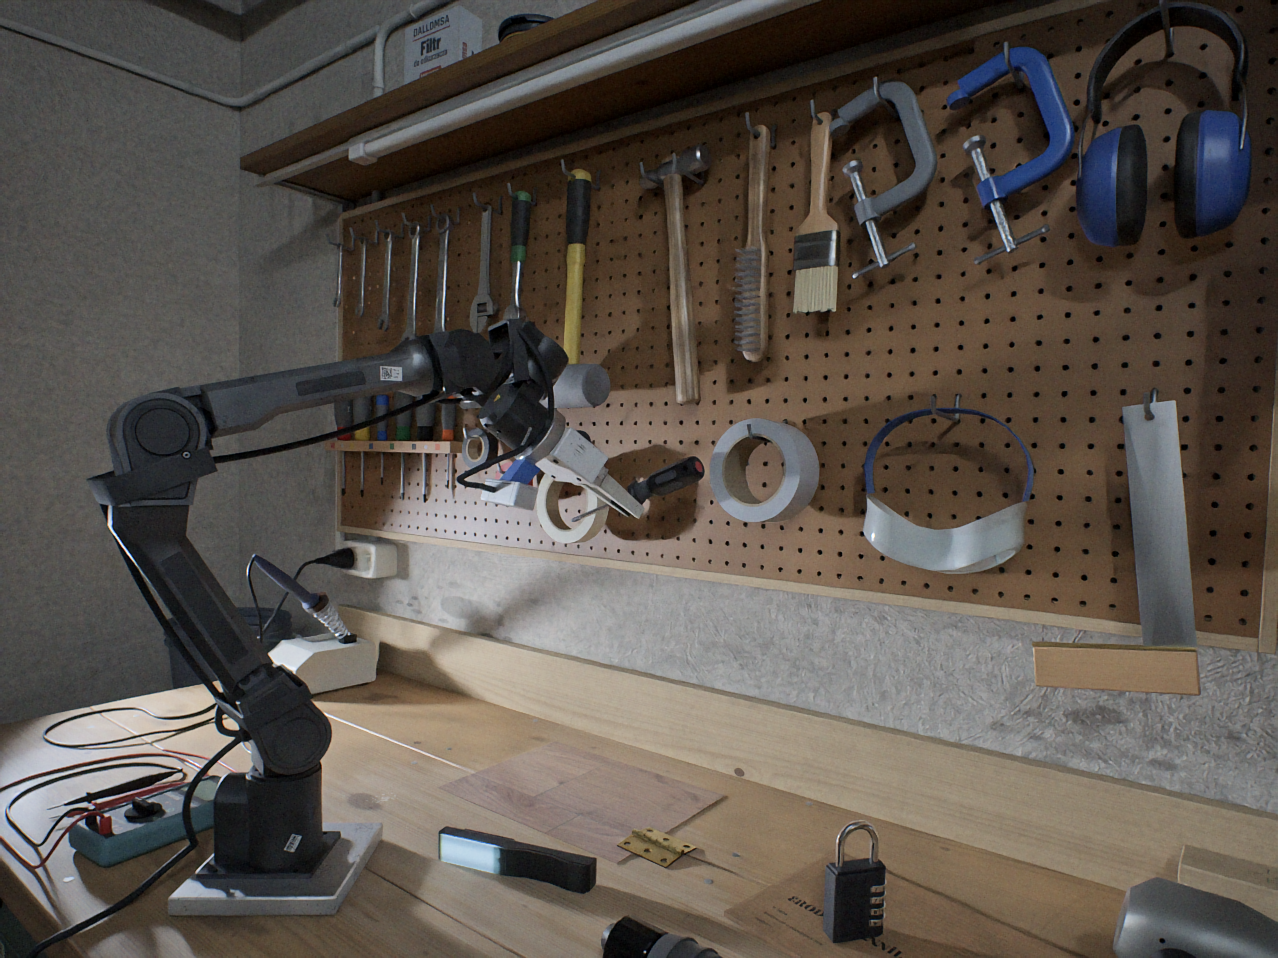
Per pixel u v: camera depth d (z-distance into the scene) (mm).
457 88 1006
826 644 926
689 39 816
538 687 1179
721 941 639
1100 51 719
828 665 925
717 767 993
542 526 1085
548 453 846
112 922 639
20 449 1443
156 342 1620
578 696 1131
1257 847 666
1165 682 663
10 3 1390
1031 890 726
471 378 781
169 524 622
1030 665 793
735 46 888
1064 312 744
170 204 1627
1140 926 527
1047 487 757
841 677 916
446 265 1231
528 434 835
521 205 1120
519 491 813
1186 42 680
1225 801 698
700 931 652
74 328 1502
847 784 889
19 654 1456
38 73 1432
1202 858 652
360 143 1153
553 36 877
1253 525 662
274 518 1679
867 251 858
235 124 1724
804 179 900
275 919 651
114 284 1552
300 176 1341
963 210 796
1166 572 665
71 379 1502
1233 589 671
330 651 1269
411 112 1080
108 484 587
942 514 817
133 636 1611
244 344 1740
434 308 1301
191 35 1641
